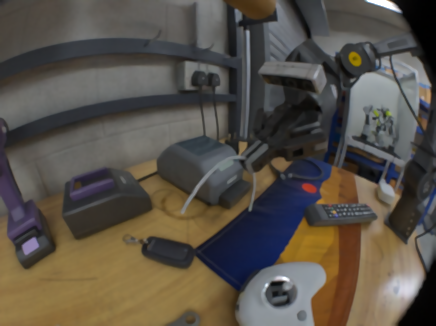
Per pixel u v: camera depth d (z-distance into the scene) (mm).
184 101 438
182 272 163
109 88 321
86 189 200
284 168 407
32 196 246
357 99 1147
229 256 180
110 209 211
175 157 294
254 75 659
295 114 167
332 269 126
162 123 461
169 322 104
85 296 111
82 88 275
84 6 174
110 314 101
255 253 181
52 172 279
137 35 306
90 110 277
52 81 216
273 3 251
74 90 263
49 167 271
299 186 318
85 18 196
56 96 237
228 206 259
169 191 323
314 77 109
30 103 194
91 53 224
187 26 382
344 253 139
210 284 147
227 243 201
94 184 212
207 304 124
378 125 777
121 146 397
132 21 277
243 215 251
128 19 267
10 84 136
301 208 250
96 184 212
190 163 269
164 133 478
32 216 143
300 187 314
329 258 143
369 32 674
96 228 202
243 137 674
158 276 156
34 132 200
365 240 141
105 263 162
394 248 87
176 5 323
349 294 81
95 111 286
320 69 106
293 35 930
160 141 477
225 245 198
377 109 899
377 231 142
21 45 114
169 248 183
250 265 165
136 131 413
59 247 166
